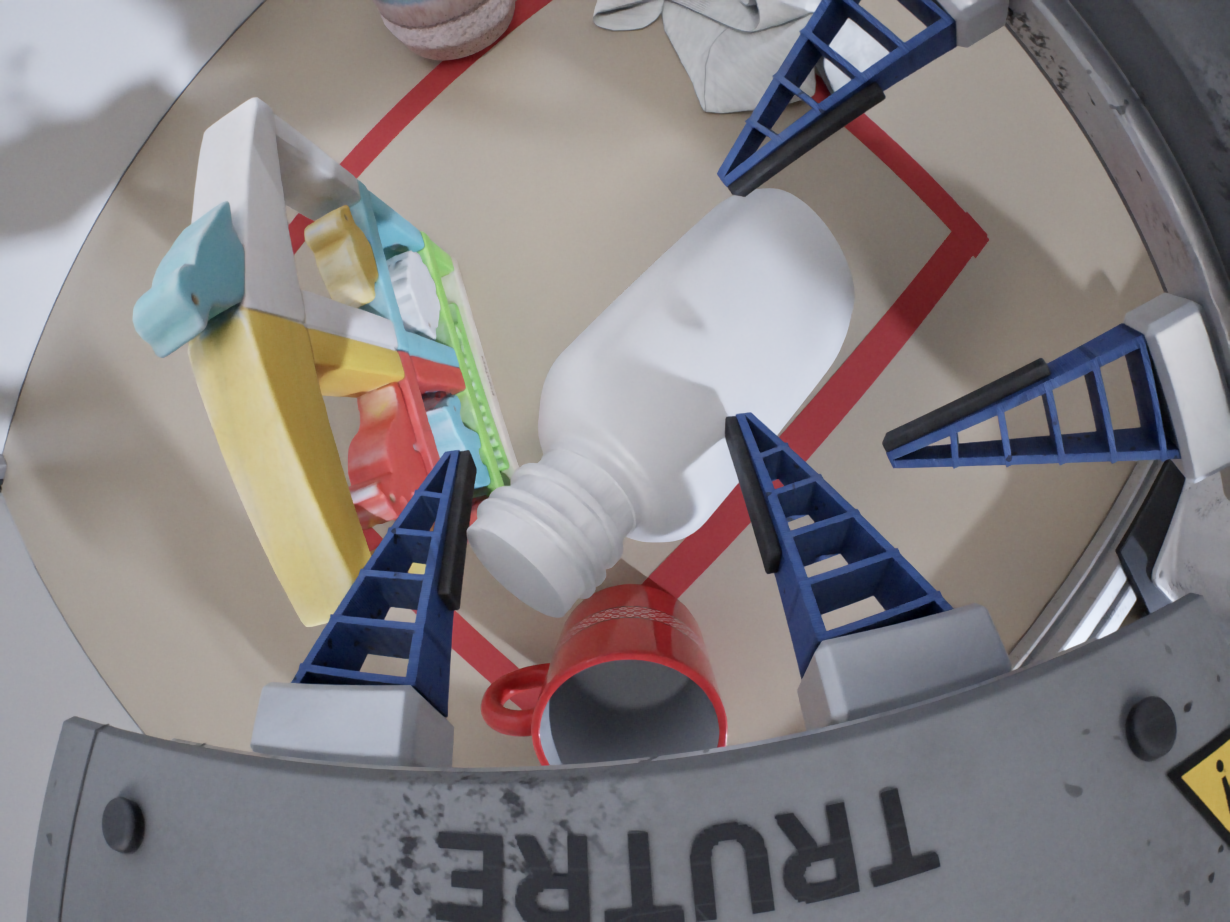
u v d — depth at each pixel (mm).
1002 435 72
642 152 278
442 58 260
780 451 93
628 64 274
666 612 256
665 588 294
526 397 290
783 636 295
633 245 282
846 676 59
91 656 317
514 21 273
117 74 211
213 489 300
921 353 281
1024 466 284
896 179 274
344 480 118
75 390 299
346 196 163
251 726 312
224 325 93
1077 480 283
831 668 60
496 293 286
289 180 137
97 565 309
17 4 91
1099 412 63
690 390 101
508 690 256
